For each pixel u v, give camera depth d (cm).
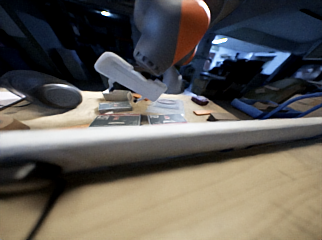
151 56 21.6
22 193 11.1
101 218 10.2
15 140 7.3
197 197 12.8
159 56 21.8
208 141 13.8
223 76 284.3
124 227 9.8
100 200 11.4
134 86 28.2
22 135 7.7
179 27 18.3
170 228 10.1
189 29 19.0
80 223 9.7
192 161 17.4
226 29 288.7
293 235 10.7
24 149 7.2
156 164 16.1
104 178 13.4
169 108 50.4
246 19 219.1
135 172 14.6
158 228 10.0
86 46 345.3
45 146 7.5
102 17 361.8
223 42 481.9
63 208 10.5
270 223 11.4
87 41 370.2
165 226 10.2
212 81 148.9
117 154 11.3
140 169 15.1
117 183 13.1
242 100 67.8
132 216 10.5
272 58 637.5
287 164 19.4
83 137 8.3
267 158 20.1
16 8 185.8
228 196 13.3
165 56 22.2
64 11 254.4
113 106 40.8
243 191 14.1
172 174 15.0
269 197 13.8
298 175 17.5
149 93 31.0
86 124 30.6
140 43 20.9
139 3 16.5
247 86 274.8
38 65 252.6
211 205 12.2
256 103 68.2
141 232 9.7
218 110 56.6
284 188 15.1
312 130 21.2
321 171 18.8
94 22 409.8
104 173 14.0
